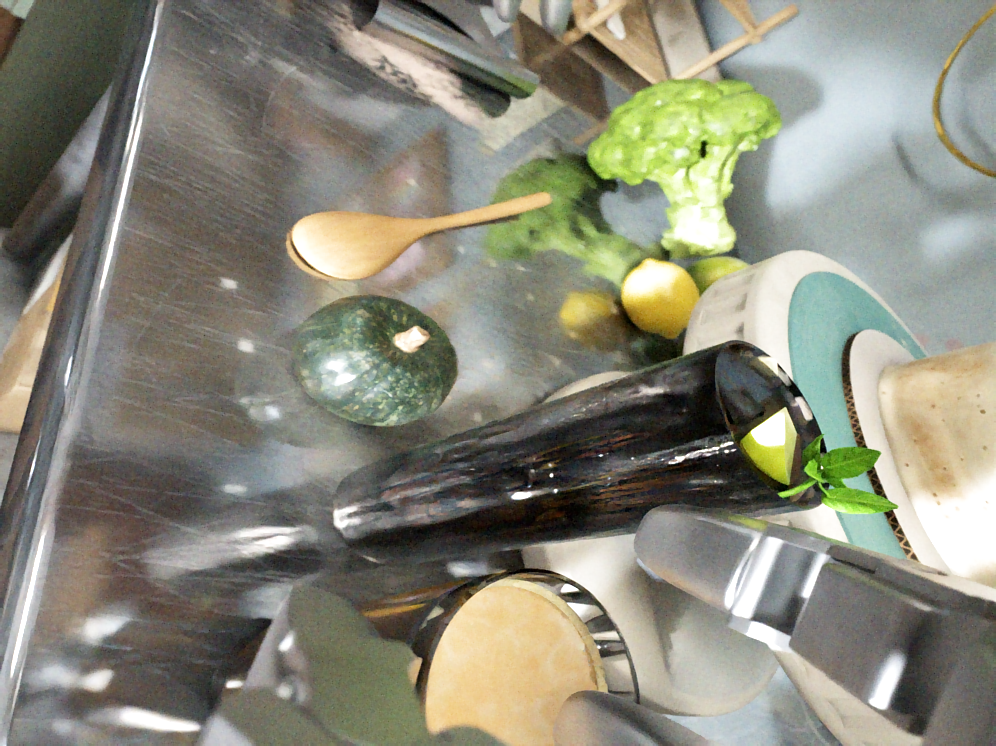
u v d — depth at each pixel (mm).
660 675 344
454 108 487
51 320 275
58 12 675
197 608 235
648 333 546
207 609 237
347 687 71
